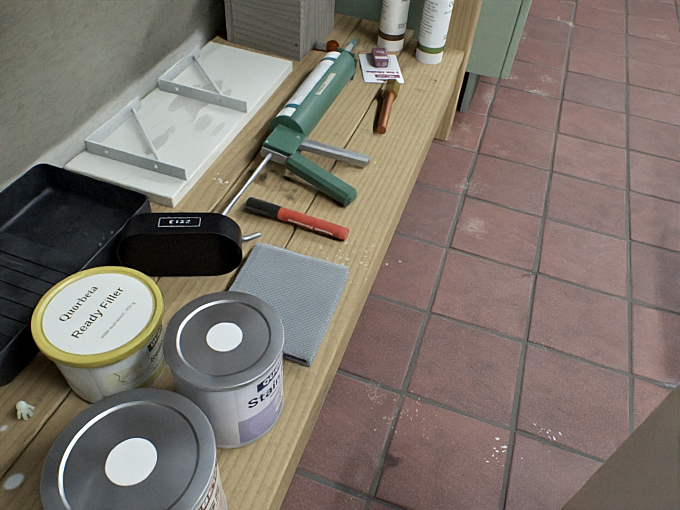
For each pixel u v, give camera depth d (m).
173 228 0.611
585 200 1.149
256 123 0.885
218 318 0.491
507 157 1.232
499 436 0.778
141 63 0.941
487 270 0.993
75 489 0.373
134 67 0.926
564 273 1.002
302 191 0.780
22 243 0.669
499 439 0.775
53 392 0.548
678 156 1.281
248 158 0.822
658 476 0.405
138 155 0.747
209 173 0.792
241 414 0.483
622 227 1.100
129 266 0.639
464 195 1.134
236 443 0.517
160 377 0.567
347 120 0.909
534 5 1.812
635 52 1.632
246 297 0.508
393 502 0.706
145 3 0.909
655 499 0.397
